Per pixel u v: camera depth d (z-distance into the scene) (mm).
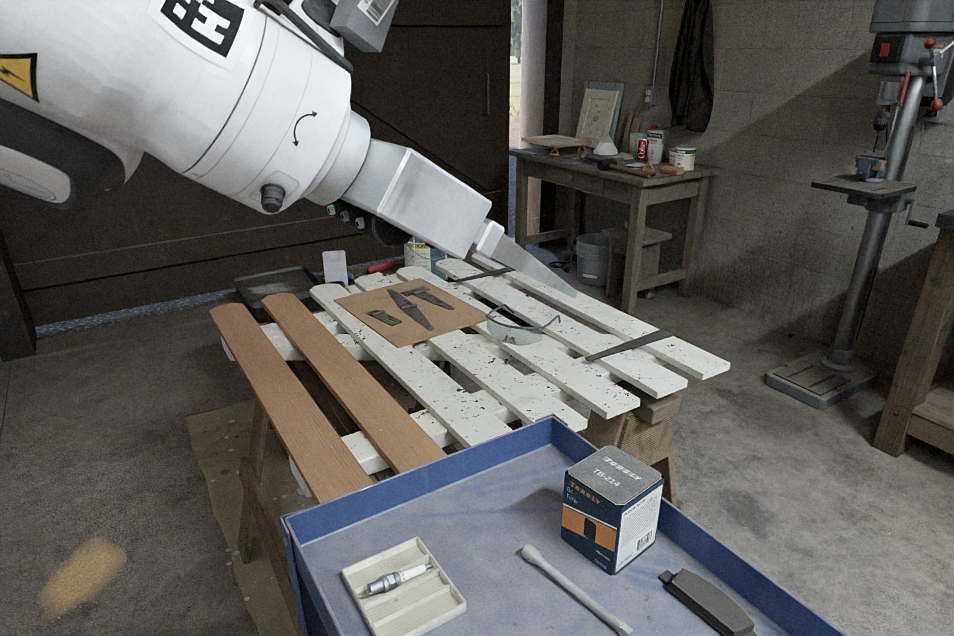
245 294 2203
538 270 384
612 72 3893
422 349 1466
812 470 2192
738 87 3185
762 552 1846
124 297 3491
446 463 846
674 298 3656
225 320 1574
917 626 1609
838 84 2769
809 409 2552
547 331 1512
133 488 2142
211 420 2521
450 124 4190
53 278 3242
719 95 3288
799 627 628
